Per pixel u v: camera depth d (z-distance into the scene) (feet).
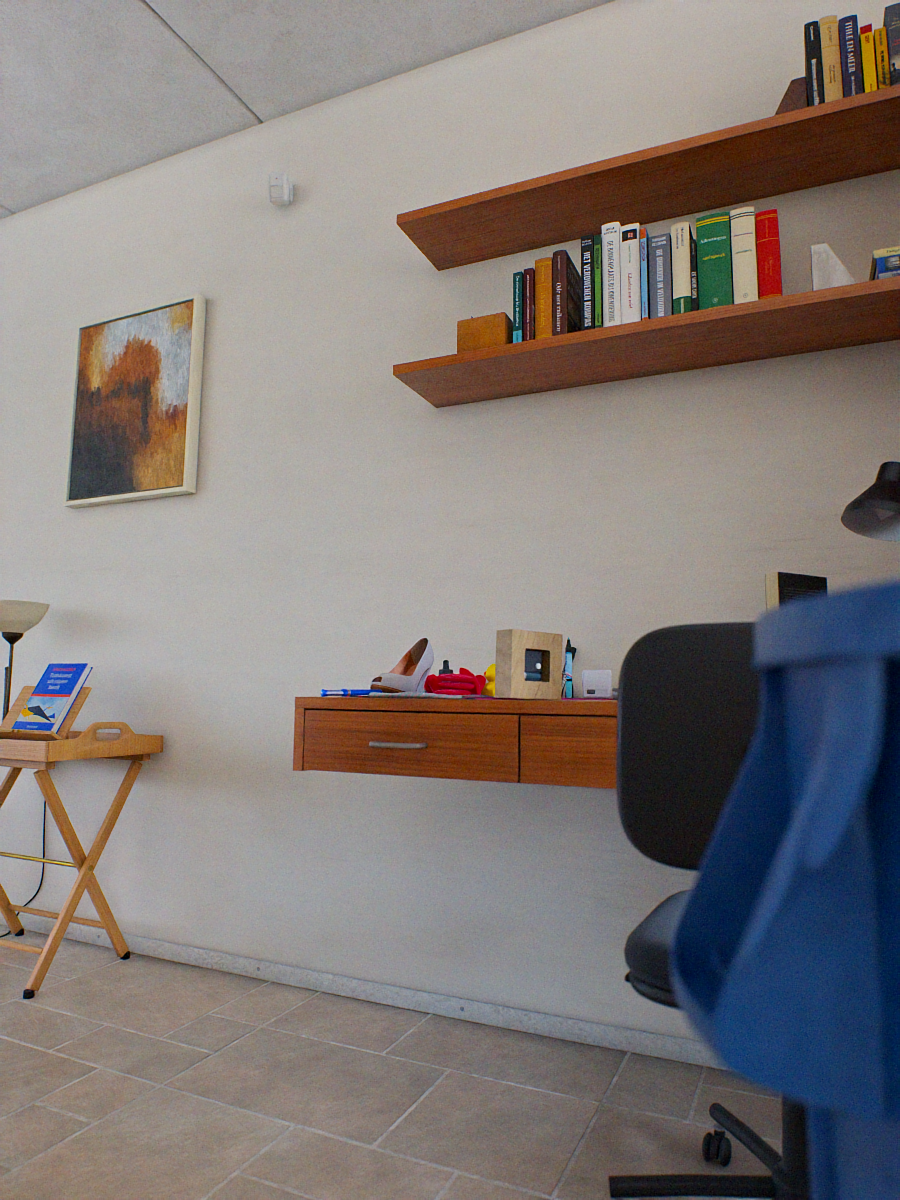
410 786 6.808
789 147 5.515
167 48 7.392
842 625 1.329
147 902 7.874
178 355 8.336
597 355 5.953
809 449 5.767
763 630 1.696
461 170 7.285
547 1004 6.113
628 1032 5.803
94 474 8.668
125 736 7.484
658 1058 5.693
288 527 7.652
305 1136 4.625
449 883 6.561
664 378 6.276
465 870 6.516
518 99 7.116
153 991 6.837
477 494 6.849
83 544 8.814
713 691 3.275
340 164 7.890
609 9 6.835
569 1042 5.954
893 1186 1.347
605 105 6.750
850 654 1.296
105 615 8.549
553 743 4.285
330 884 7.028
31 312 9.664
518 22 7.070
